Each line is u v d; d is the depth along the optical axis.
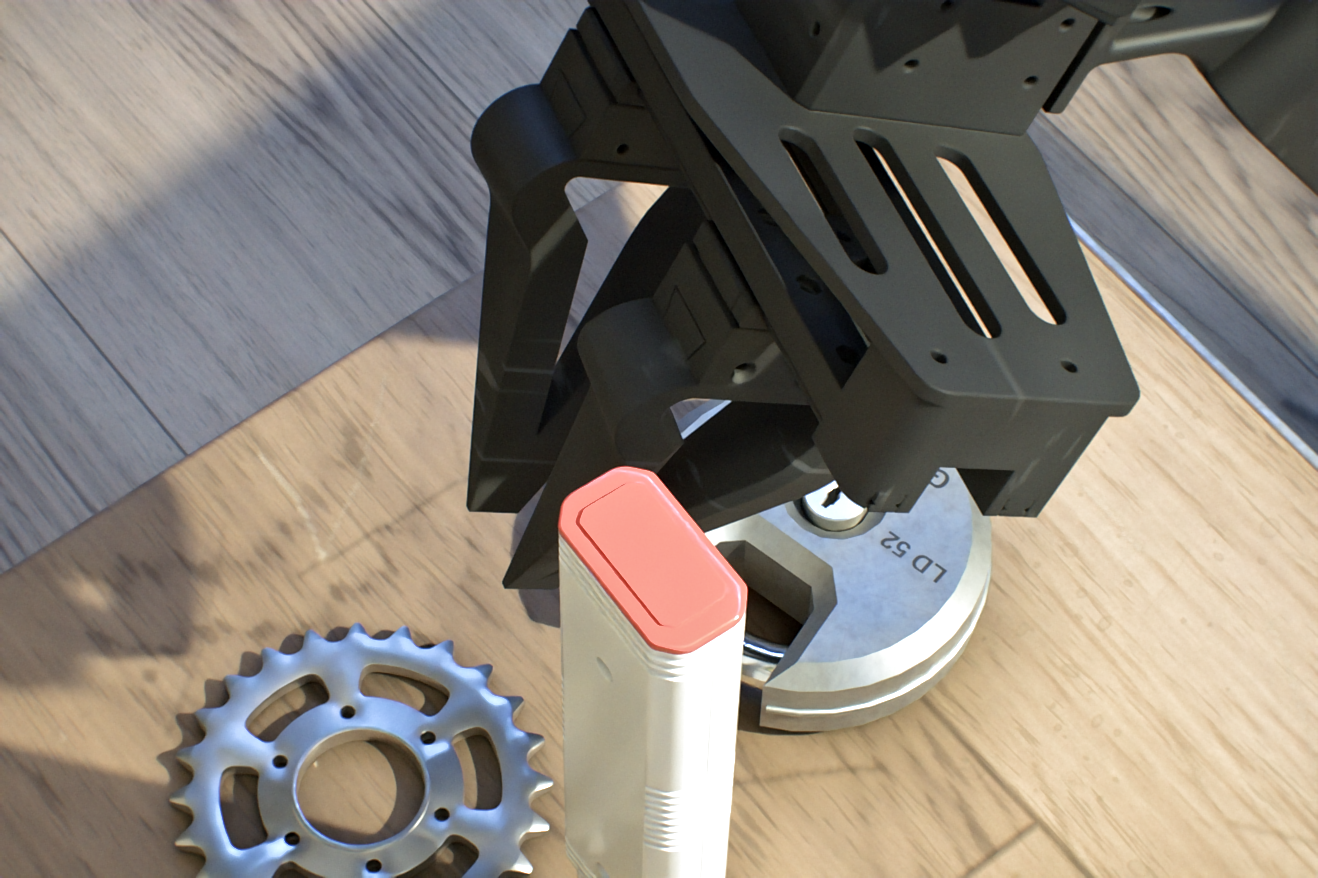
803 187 0.491
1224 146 1.797
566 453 0.549
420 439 0.671
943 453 0.480
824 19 0.502
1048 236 0.513
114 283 1.736
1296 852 0.625
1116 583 0.656
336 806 0.628
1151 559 0.659
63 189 1.768
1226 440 0.675
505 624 0.649
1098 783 0.633
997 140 0.527
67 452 1.680
